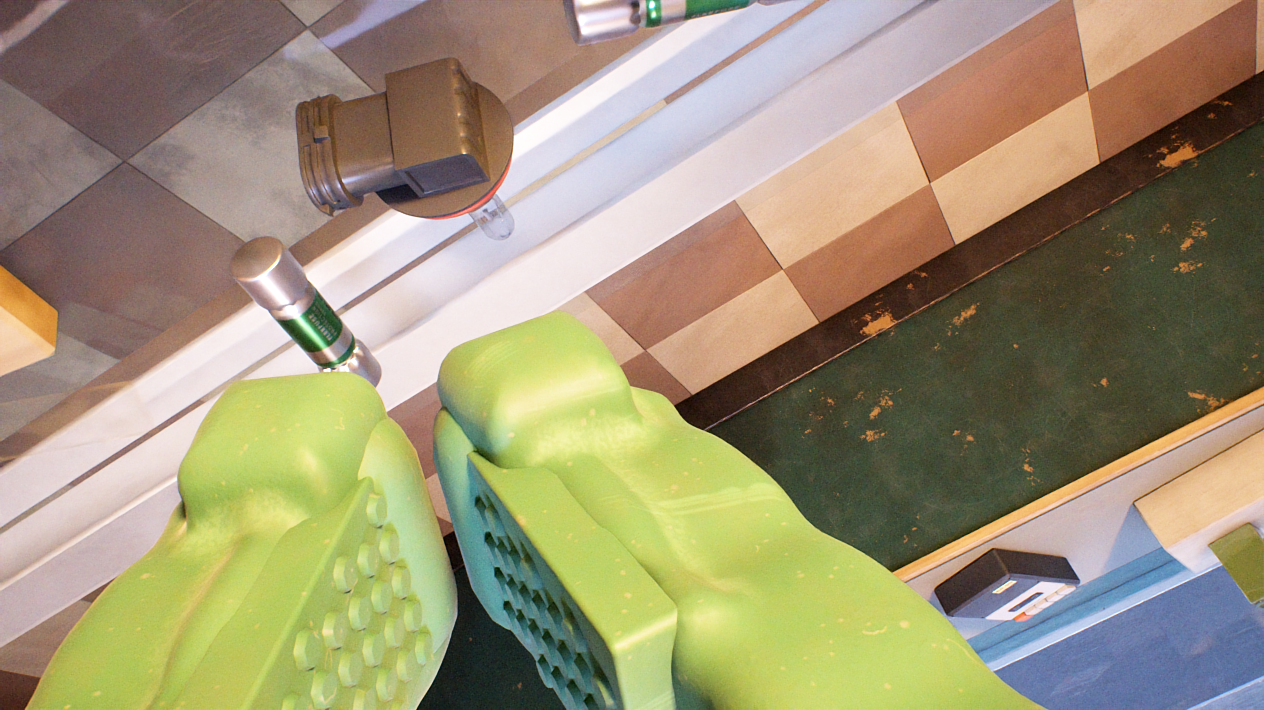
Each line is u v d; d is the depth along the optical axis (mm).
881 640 65
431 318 281
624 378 89
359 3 1205
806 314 1983
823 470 1879
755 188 1661
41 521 321
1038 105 1714
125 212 1331
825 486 1863
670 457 86
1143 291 1752
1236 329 1653
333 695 76
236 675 68
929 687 62
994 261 1900
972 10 253
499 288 279
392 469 90
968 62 1586
